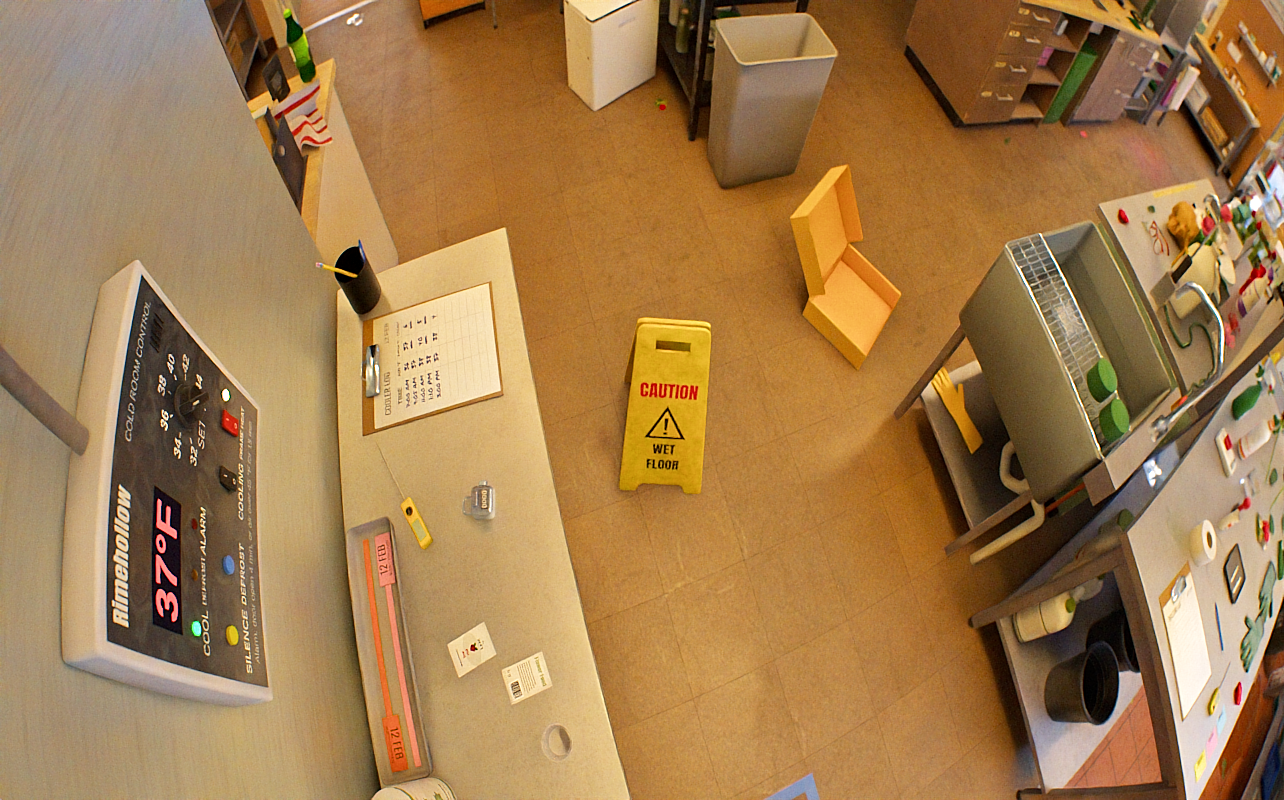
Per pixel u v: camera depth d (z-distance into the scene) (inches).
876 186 101.21
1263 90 105.56
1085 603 63.02
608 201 94.42
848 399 82.58
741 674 66.63
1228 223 63.72
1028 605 56.18
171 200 19.29
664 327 56.84
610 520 73.44
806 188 99.05
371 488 36.86
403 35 113.87
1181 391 46.25
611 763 31.32
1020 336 51.46
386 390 39.72
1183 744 29.83
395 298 43.11
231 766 16.26
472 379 40.55
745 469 77.33
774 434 79.62
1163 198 60.01
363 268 39.51
